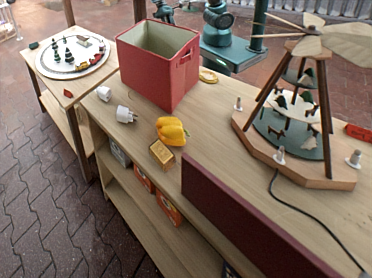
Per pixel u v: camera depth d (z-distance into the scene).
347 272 0.359
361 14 2.243
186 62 0.743
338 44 0.404
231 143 0.599
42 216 1.102
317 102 1.453
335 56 1.847
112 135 0.691
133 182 0.827
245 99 0.692
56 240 1.001
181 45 0.869
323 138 0.455
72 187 1.211
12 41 3.515
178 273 0.772
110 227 1.011
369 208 0.427
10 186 1.277
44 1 5.991
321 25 0.489
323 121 0.451
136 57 0.774
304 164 0.490
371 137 0.536
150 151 0.601
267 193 0.478
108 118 0.759
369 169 0.487
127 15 3.733
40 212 1.120
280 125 0.579
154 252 0.833
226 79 0.842
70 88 1.089
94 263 0.907
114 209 1.076
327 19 2.448
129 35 0.920
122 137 0.677
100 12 4.160
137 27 0.955
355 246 0.384
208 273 0.579
